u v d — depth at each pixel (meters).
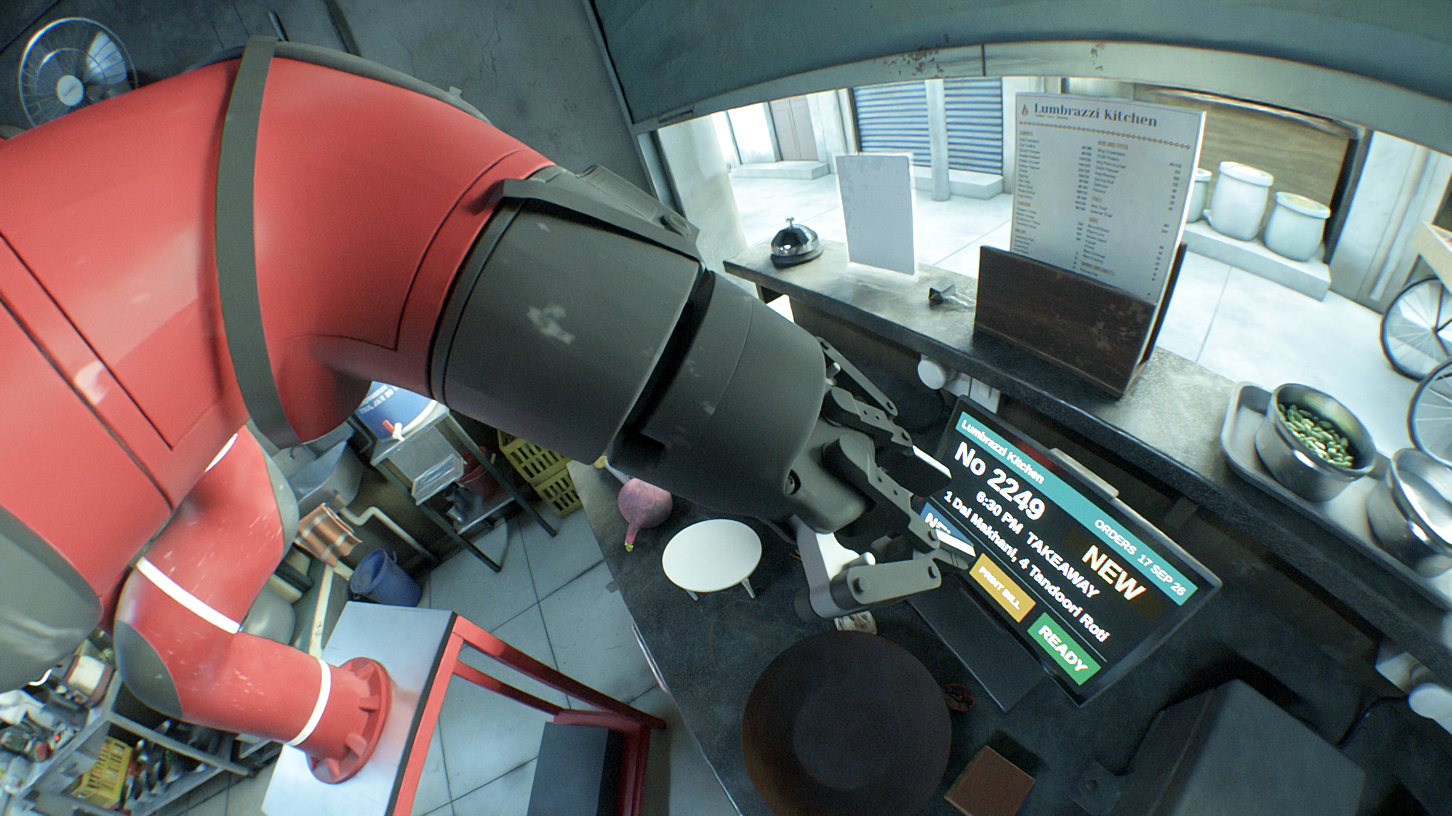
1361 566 0.107
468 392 0.097
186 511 0.247
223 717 0.245
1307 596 0.194
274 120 0.052
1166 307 0.244
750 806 0.300
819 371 0.127
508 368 0.093
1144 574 0.209
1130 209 0.225
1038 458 0.282
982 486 0.332
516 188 0.083
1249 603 0.252
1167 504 0.328
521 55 1.155
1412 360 0.805
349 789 0.351
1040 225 0.303
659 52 0.894
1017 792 0.226
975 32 0.356
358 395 0.108
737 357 0.112
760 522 0.532
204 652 0.227
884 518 0.156
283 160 0.054
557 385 0.097
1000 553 0.319
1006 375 0.333
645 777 0.943
